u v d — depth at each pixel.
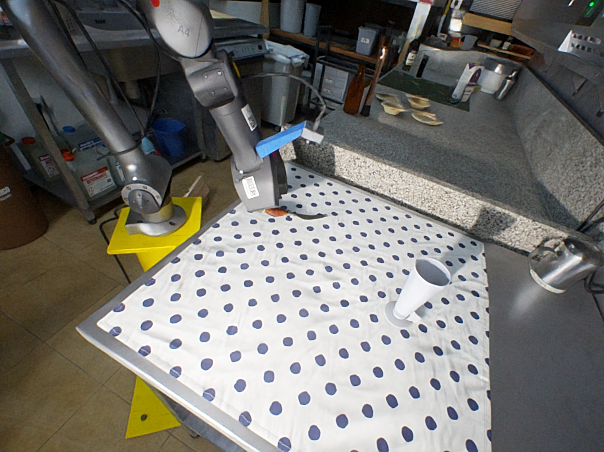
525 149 1.179
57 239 1.444
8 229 1.290
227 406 0.327
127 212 0.600
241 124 0.445
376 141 0.976
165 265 0.455
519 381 0.413
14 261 1.314
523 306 0.524
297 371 0.369
